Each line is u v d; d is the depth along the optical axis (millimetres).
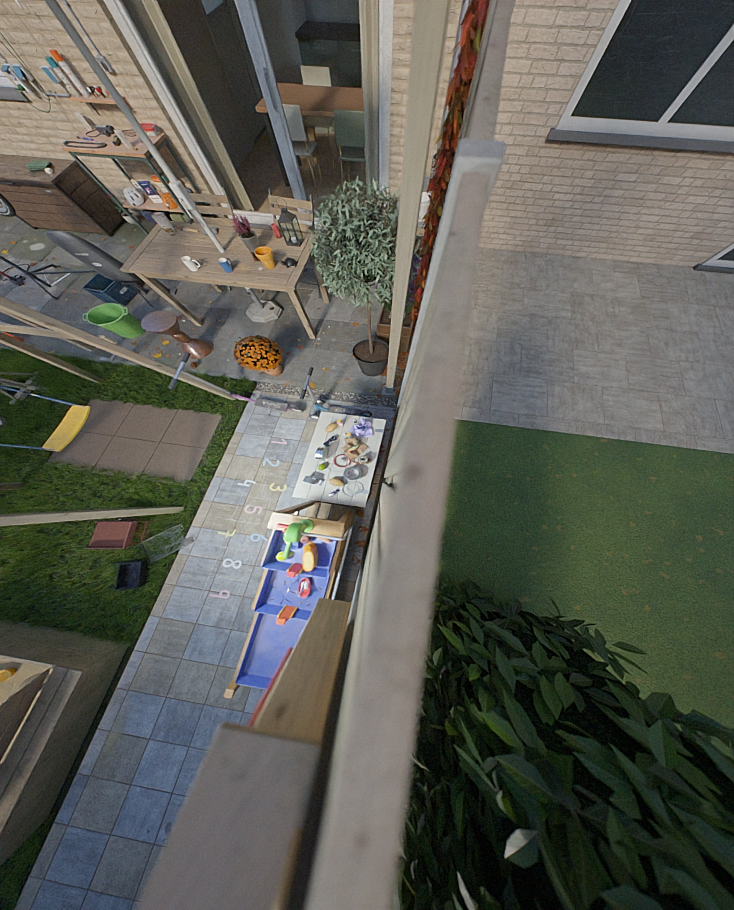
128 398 2306
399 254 899
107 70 1974
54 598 1758
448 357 318
